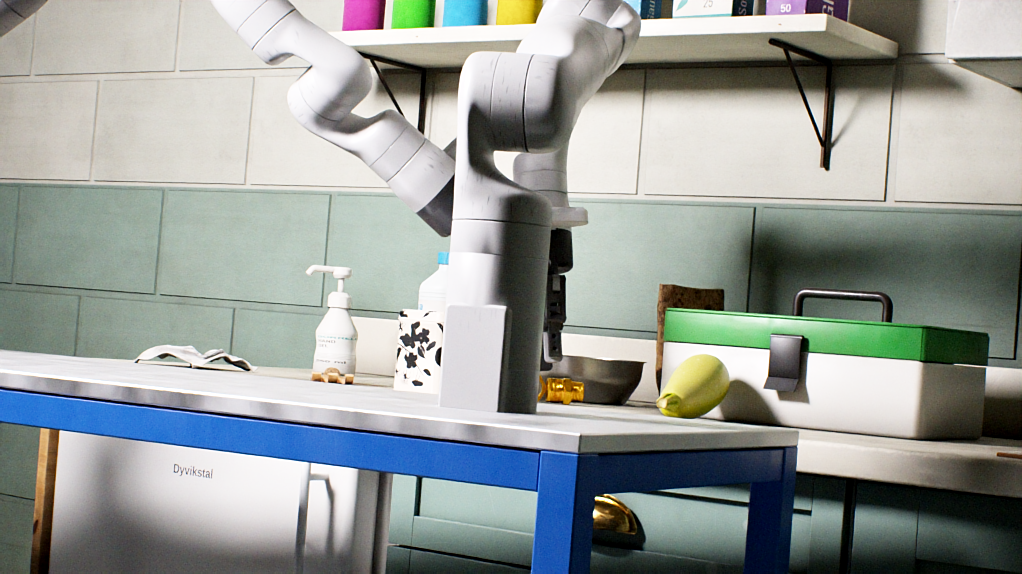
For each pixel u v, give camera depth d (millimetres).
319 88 2158
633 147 2833
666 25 2553
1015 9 2266
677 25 2542
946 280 2527
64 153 3580
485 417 1602
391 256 3091
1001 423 2446
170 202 3401
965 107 2527
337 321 2867
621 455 1532
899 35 2591
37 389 1738
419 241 3059
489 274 1733
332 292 2887
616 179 2847
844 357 2200
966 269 2511
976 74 2521
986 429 2458
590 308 2858
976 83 2520
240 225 3295
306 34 2158
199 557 2467
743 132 2725
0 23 2161
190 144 3382
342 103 2164
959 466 1841
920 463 1865
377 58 2967
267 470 2407
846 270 2614
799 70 2678
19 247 3638
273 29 2152
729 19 2496
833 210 2632
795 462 1866
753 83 2720
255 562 2408
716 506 2052
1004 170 2489
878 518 1932
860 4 2629
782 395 2239
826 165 2643
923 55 2572
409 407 1677
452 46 2812
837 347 2205
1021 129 2479
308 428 1589
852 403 2191
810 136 2661
